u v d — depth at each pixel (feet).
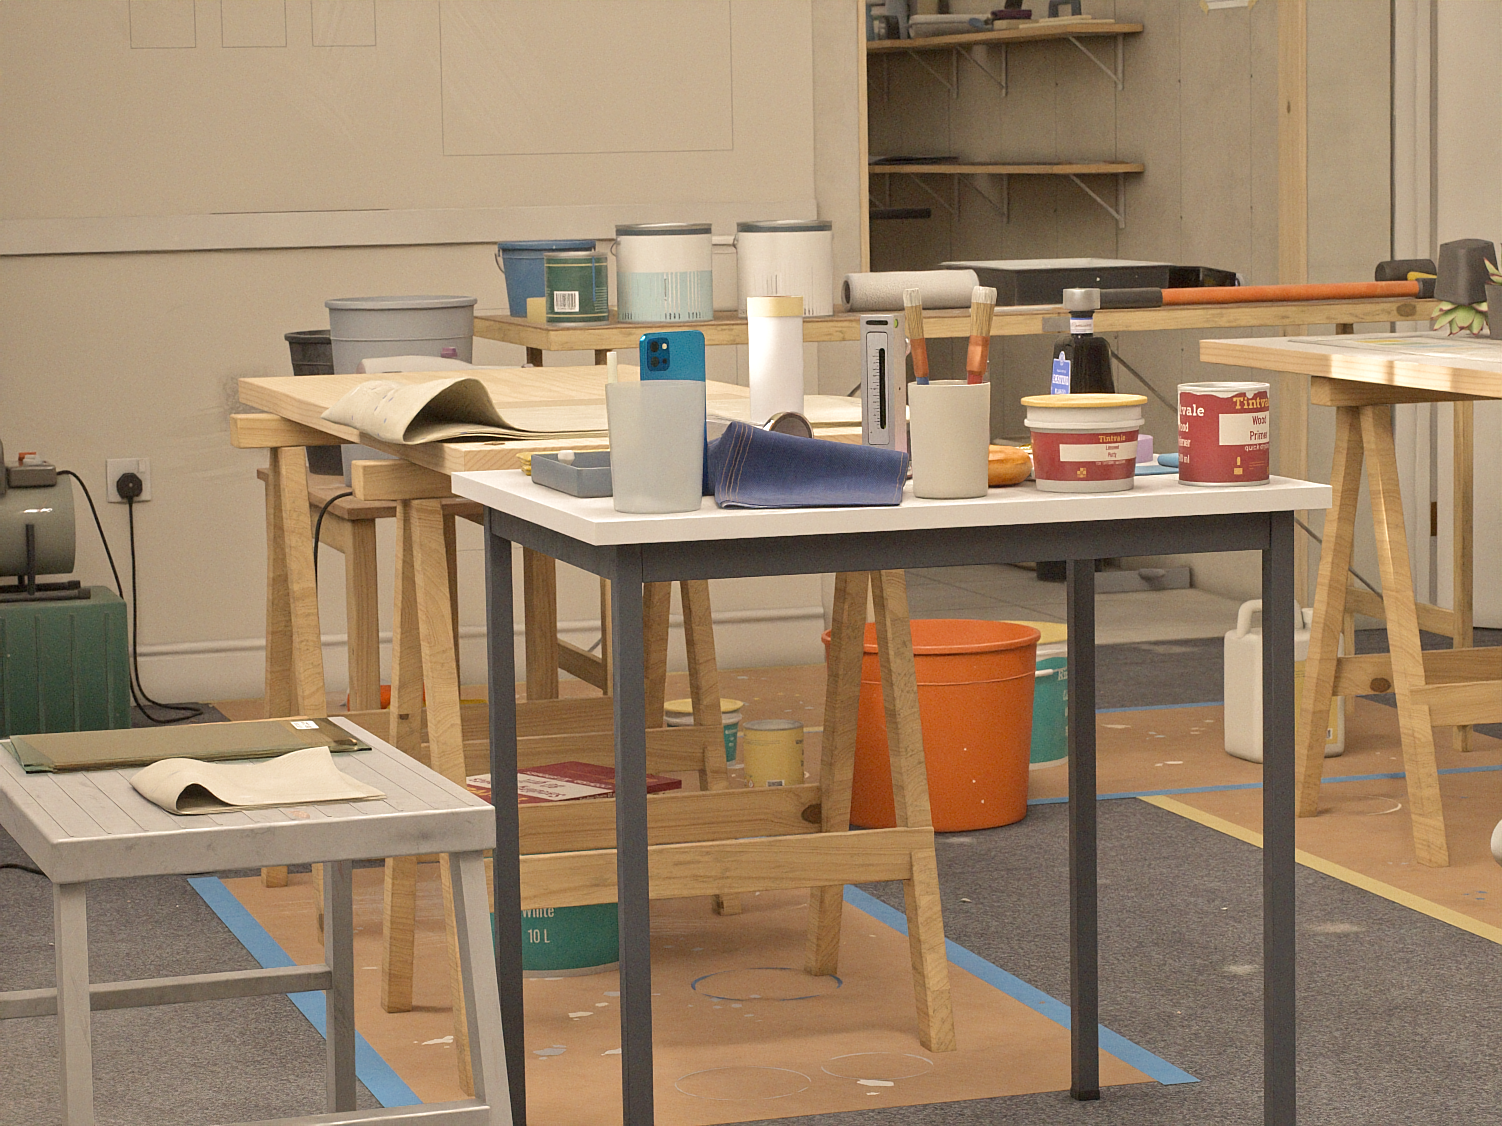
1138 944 16.925
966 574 31.245
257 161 24.758
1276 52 28.111
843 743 15.993
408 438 14.377
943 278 21.337
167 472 24.786
